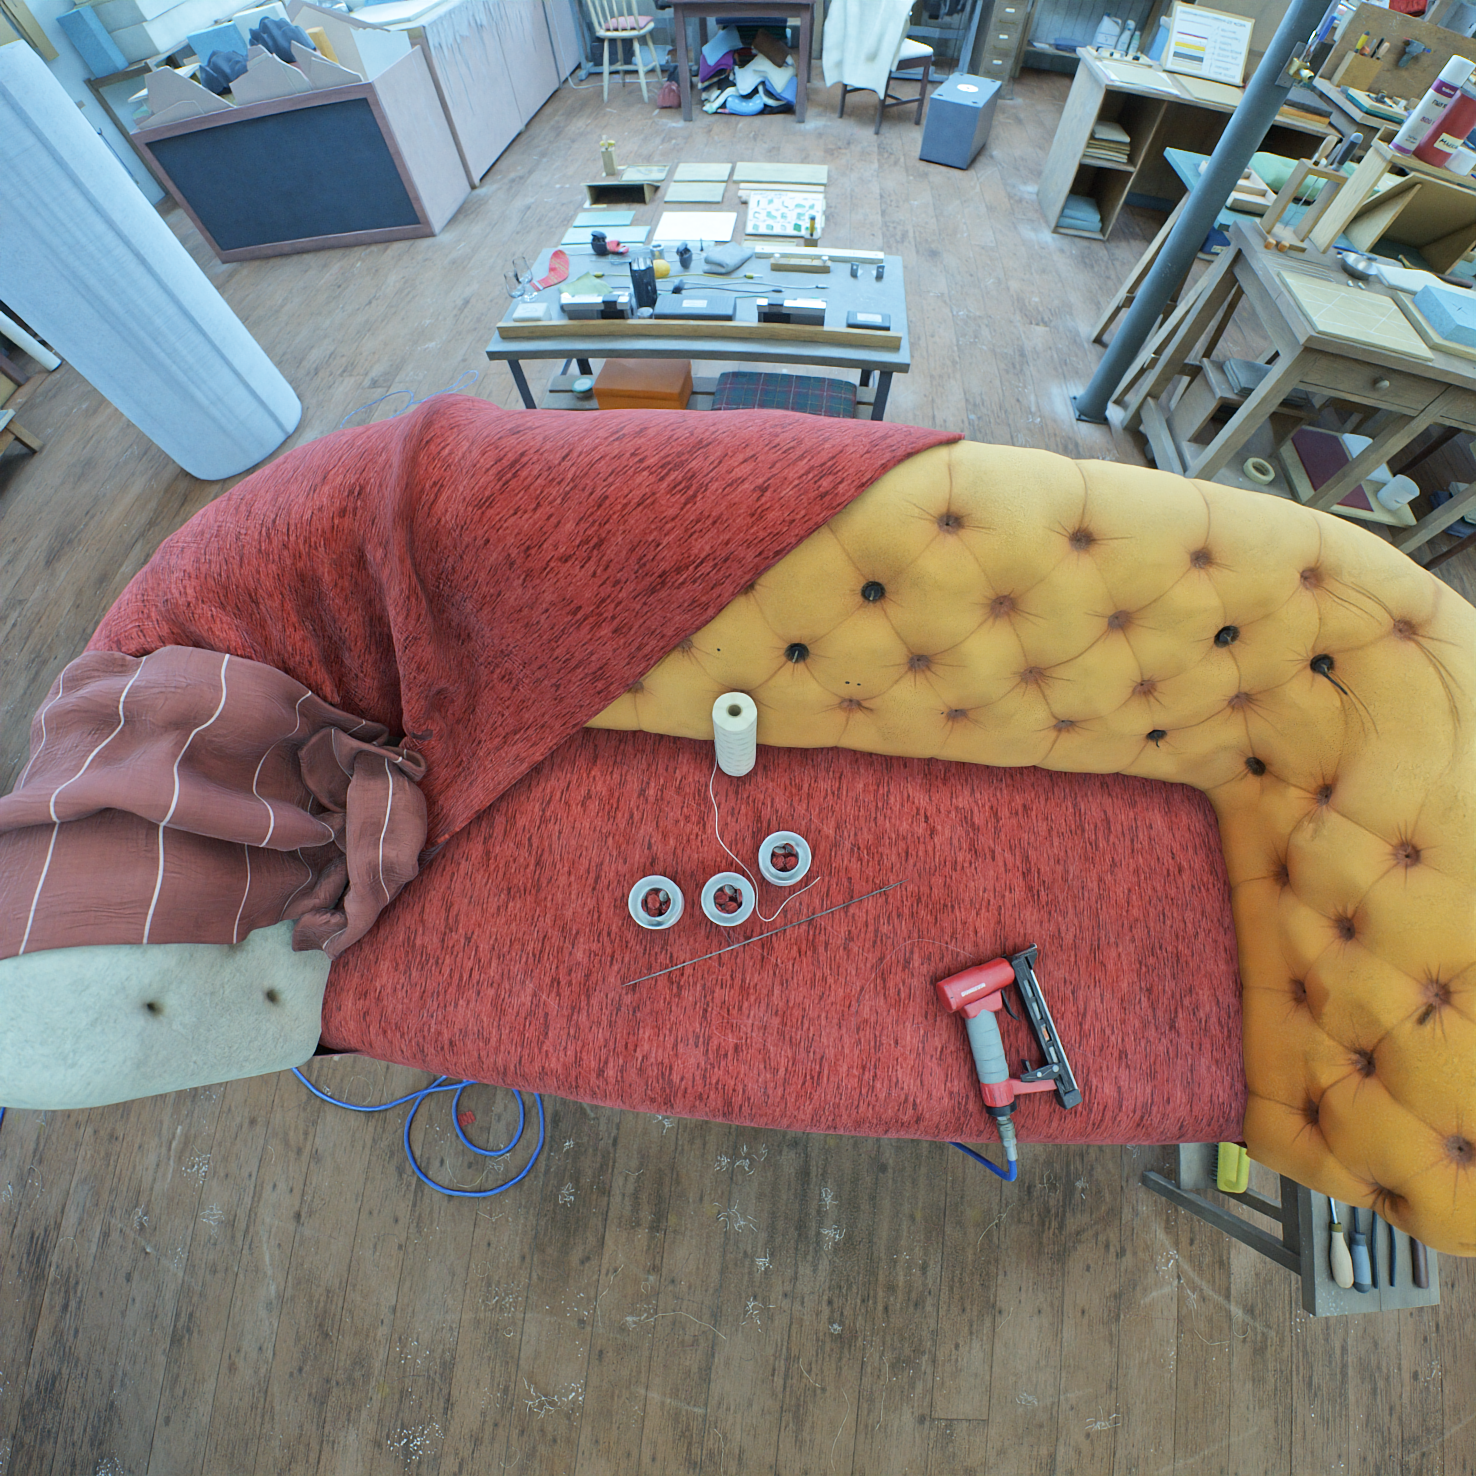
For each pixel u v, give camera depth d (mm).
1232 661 646
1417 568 555
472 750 853
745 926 780
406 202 2735
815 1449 1059
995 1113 660
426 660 702
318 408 2353
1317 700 630
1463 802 484
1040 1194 1252
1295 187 1240
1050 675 702
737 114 3499
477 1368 1126
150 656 534
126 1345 1103
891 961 758
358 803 706
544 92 3637
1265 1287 1132
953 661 696
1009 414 2211
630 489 601
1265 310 1393
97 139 1288
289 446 2266
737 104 3427
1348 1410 1005
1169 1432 1029
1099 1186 1251
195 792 526
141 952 493
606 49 3385
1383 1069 492
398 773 749
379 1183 1281
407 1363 1126
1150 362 2025
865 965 758
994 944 761
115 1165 1269
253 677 579
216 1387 1083
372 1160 1301
